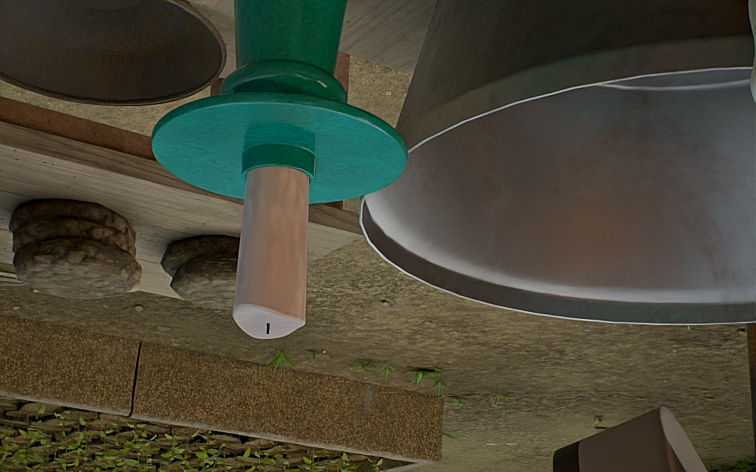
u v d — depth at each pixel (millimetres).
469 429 4898
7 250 1749
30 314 3641
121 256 1524
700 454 5202
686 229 468
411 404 4313
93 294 1601
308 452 4390
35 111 1477
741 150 465
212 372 3948
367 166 255
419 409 4325
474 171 446
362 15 436
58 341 3711
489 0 341
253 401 4002
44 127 1478
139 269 1556
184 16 1775
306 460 4198
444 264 441
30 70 1845
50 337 3699
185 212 1591
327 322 3630
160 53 1852
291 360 4010
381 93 2273
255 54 252
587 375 4075
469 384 4240
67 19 1824
